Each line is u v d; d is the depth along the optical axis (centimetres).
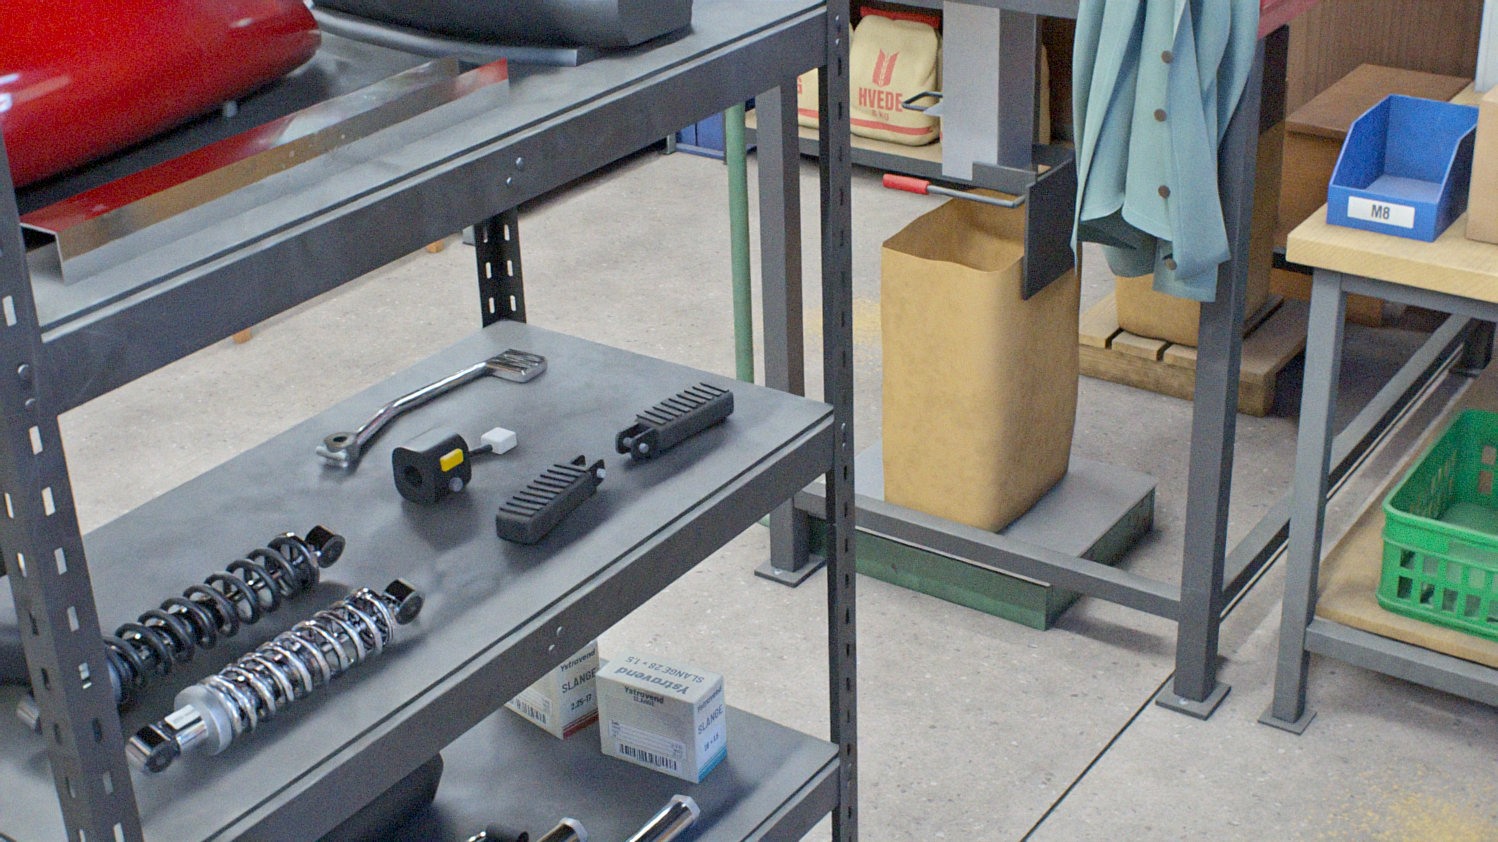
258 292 129.7
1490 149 264.3
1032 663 327.1
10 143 129.7
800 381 340.3
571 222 518.1
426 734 154.1
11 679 154.9
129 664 152.6
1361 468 383.5
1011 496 343.3
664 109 161.1
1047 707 315.8
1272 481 380.0
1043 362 341.2
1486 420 321.0
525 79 159.4
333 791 146.7
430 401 200.6
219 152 134.2
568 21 160.4
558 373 205.6
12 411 115.7
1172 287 277.8
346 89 158.8
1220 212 269.3
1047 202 325.5
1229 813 289.9
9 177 111.9
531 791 208.8
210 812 141.0
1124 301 415.6
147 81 136.7
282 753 147.2
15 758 147.5
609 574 169.9
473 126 148.9
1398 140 291.1
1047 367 342.8
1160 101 260.3
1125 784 297.1
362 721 150.6
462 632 161.4
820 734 311.4
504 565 170.9
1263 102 396.2
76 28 132.2
